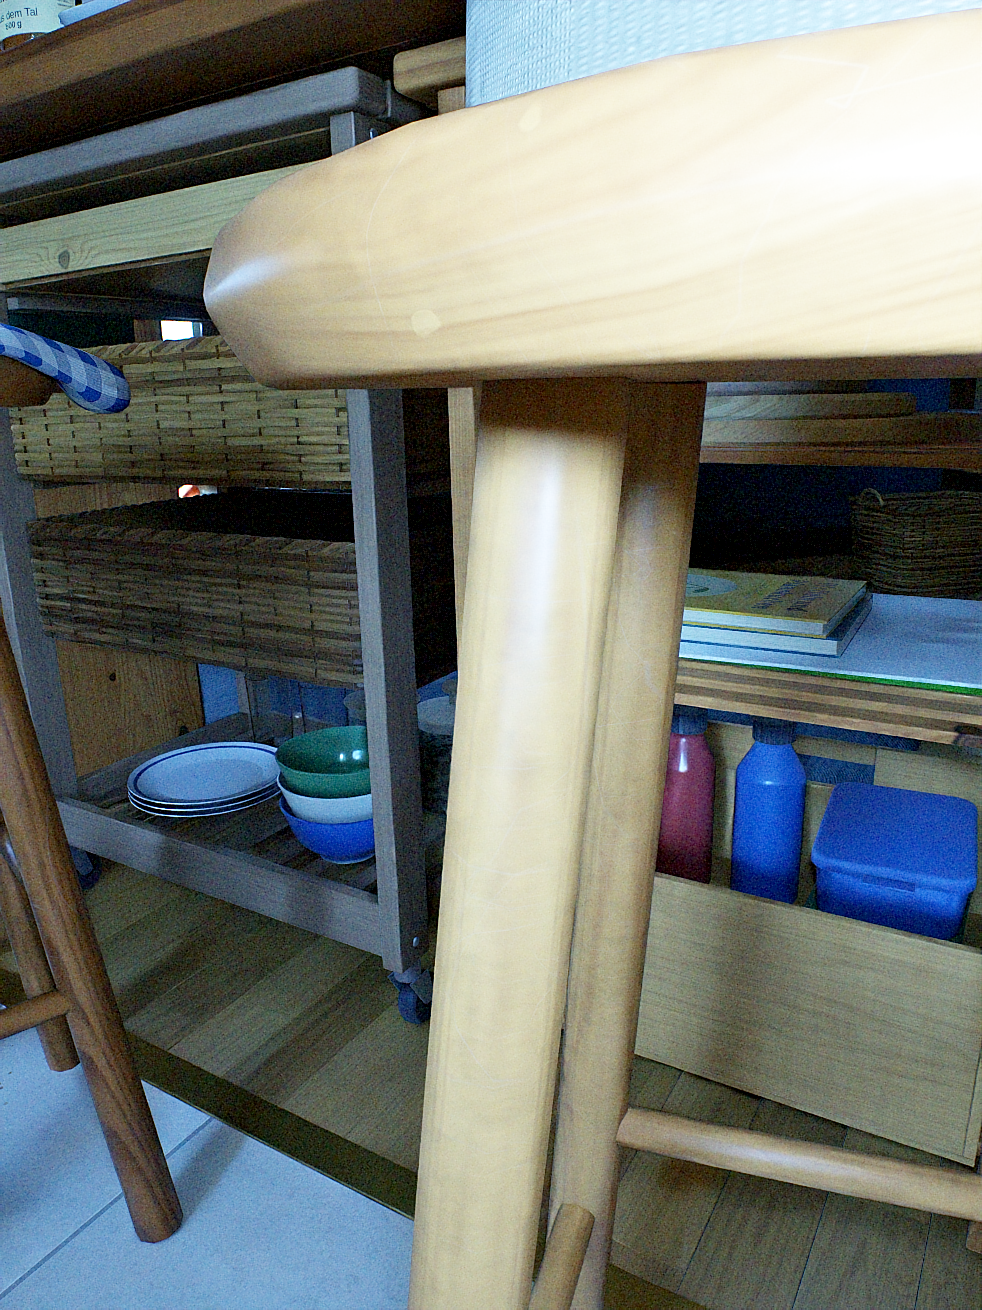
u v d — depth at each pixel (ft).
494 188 0.321
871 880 2.452
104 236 2.717
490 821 0.615
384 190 0.354
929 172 0.253
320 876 3.052
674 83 0.283
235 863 3.006
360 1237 2.128
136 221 2.636
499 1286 0.698
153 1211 2.092
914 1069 2.028
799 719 1.920
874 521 8.523
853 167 0.261
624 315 0.321
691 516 1.030
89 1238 2.131
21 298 3.106
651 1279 2.002
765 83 0.271
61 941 1.908
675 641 1.079
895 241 0.268
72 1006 1.947
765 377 0.765
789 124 0.267
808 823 3.188
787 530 9.697
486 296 0.346
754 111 0.272
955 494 9.191
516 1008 0.642
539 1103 0.676
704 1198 2.207
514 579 0.581
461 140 0.332
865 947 2.020
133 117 2.524
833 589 2.475
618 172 0.291
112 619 3.087
